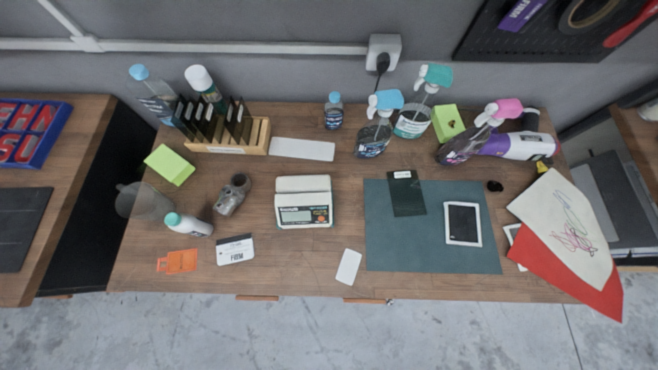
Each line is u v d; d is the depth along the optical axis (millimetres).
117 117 875
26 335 1351
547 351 1314
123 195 908
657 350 1314
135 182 963
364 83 782
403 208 709
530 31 584
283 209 615
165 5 563
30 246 655
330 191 679
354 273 645
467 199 719
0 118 793
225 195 671
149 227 693
